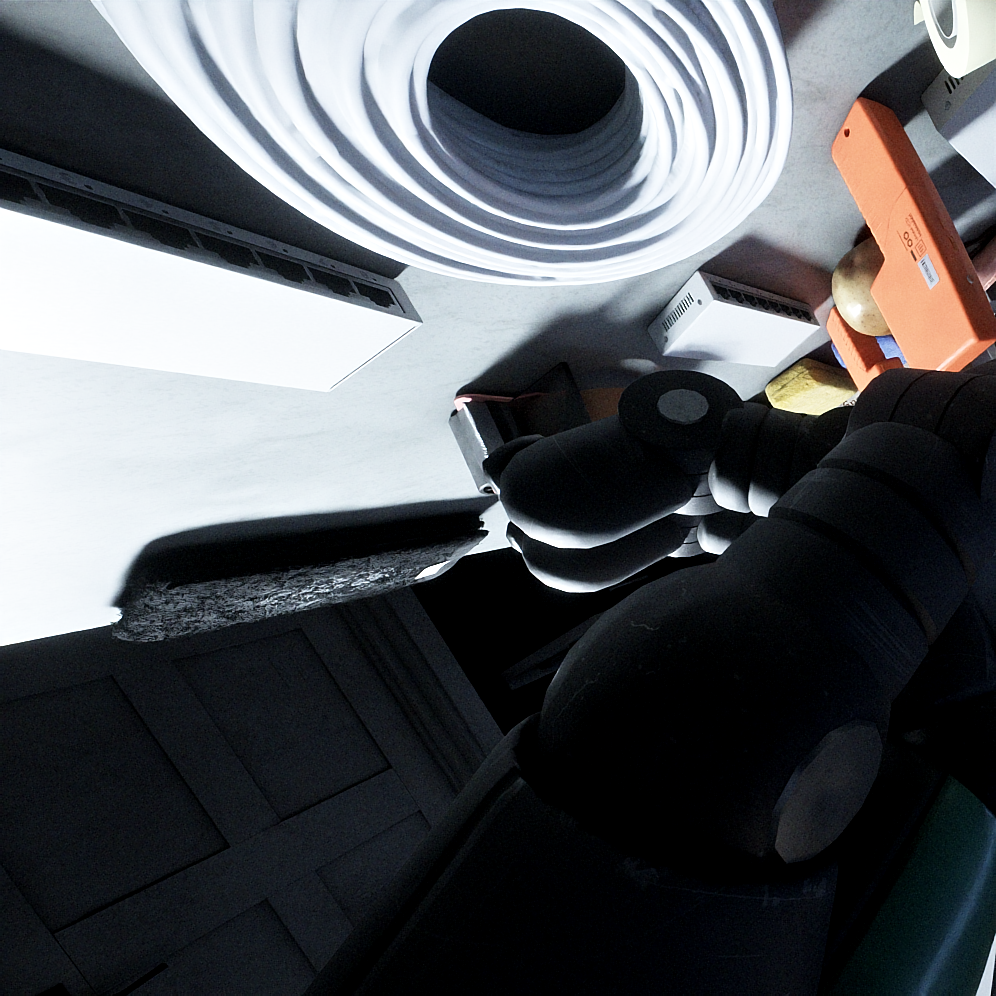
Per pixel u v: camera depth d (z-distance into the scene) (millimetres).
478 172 158
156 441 243
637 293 315
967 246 475
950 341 281
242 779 1369
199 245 166
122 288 160
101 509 264
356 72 118
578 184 187
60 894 1107
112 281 157
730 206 216
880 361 469
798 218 325
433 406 318
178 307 173
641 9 136
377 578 443
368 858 1507
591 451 70
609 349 354
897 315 298
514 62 176
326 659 1605
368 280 214
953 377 60
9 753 1126
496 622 1840
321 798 1480
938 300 275
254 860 1330
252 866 1323
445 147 145
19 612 304
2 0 116
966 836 55
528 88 185
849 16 219
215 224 173
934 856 52
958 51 212
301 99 118
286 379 220
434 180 151
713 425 79
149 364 186
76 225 142
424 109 134
